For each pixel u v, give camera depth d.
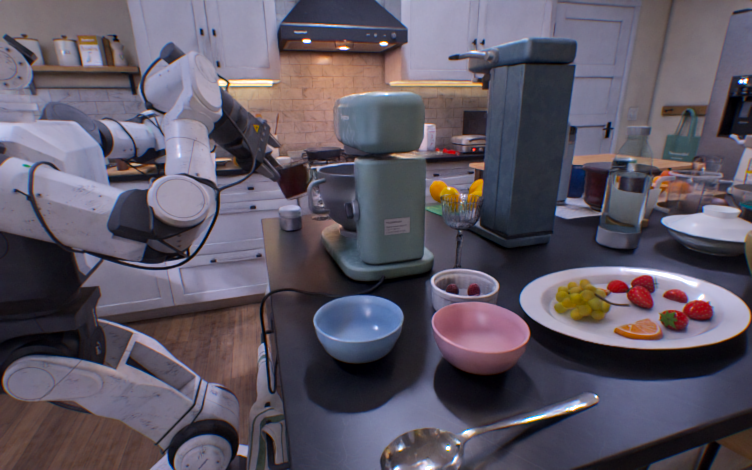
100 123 0.882
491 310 0.534
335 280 0.750
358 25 2.309
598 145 3.751
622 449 0.372
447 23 2.610
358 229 0.743
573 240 0.949
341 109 0.752
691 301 0.589
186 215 0.515
